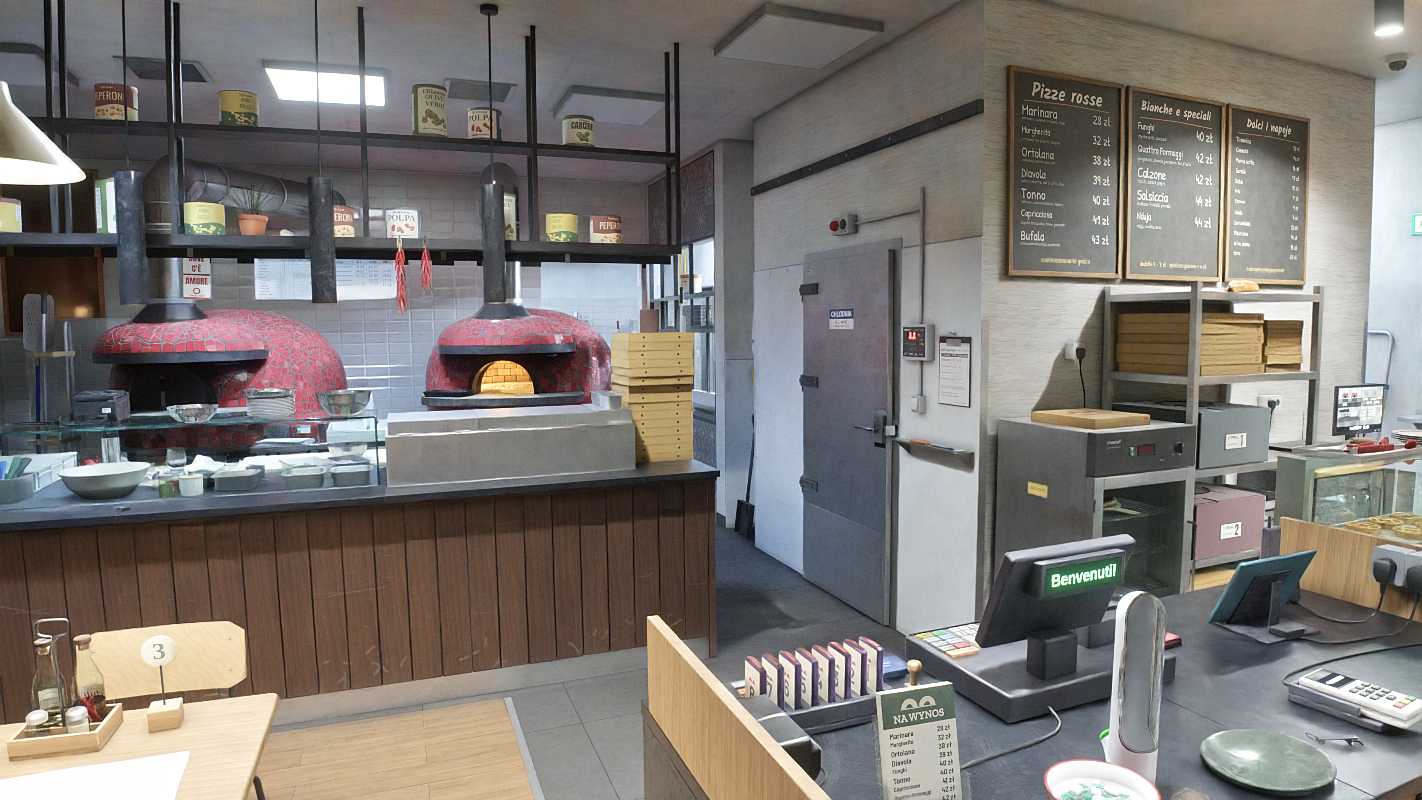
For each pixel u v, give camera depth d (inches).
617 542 142.99
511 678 138.16
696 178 261.65
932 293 149.39
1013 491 135.87
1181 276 153.65
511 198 149.52
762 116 213.92
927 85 147.97
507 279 234.51
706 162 252.89
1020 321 140.44
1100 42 142.77
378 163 267.43
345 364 279.39
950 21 140.86
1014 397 141.24
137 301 120.67
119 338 187.69
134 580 115.37
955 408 144.58
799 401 200.81
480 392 247.47
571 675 142.14
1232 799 42.42
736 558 217.63
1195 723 51.03
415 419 135.80
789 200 201.59
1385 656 60.05
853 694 52.84
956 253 142.45
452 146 146.61
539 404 228.75
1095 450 119.21
